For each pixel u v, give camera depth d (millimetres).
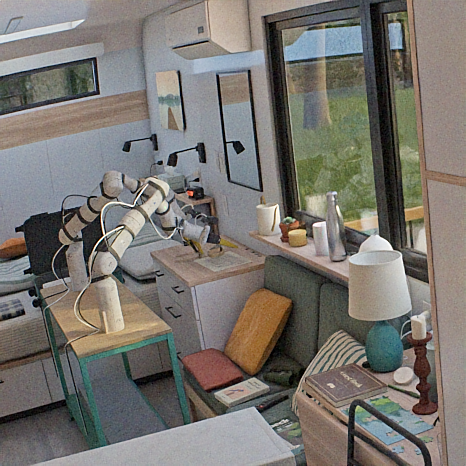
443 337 1662
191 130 4504
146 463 2028
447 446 1756
